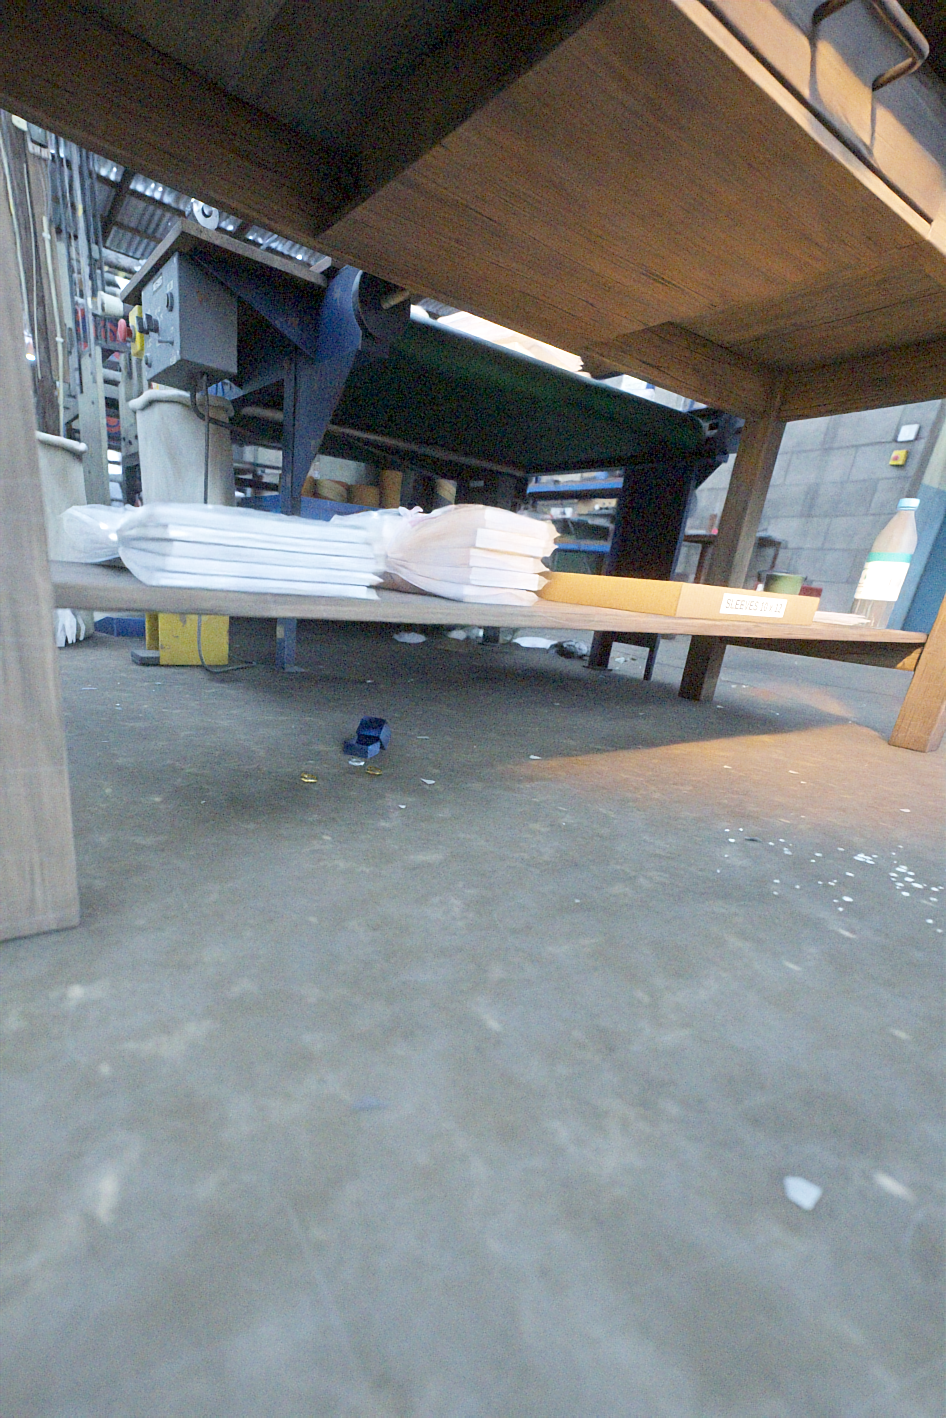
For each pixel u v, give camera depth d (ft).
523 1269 0.887
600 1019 1.412
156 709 3.677
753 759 3.885
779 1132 1.161
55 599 1.508
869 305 3.913
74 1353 0.757
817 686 7.838
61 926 1.524
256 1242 0.886
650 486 6.637
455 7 2.174
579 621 2.518
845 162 2.220
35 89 2.340
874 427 15.447
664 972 1.611
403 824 2.378
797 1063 1.339
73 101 2.398
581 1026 1.383
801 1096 1.251
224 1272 0.847
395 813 2.476
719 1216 0.993
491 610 2.253
